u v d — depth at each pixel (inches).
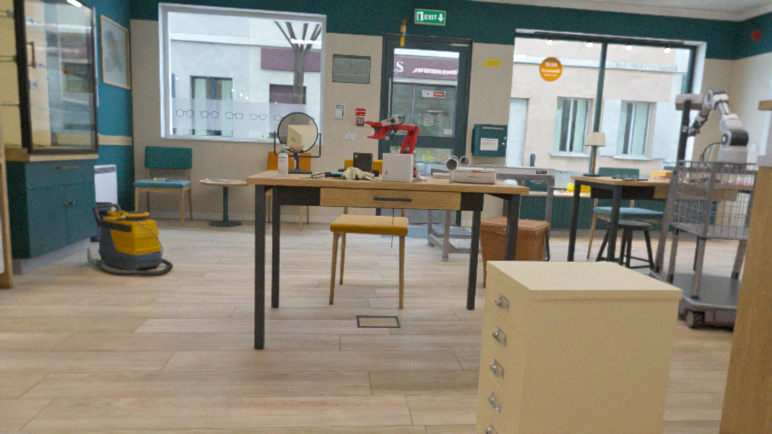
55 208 135.21
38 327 91.28
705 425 67.28
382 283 131.57
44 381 71.45
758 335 59.56
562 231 225.68
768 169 58.83
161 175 223.02
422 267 151.70
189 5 214.39
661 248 129.01
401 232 108.36
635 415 47.45
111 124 197.60
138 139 219.80
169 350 83.76
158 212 224.81
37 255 127.62
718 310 103.43
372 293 122.04
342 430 62.29
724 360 89.92
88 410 64.31
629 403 47.15
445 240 159.49
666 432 65.12
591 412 46.66
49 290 113.31
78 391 69.05
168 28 219.22
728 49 241.26
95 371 75.10
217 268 139.72
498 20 228.11
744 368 61.45
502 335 50.02
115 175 194.93
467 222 240.18
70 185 142.51
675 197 119.86
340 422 64.09
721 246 214.98
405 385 74.99
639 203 225.77
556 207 222.28
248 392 70.81
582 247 197.83
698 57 244.60
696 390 77.53
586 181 147.87
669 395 75.48
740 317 62.27
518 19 228.97
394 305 113.44
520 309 45.91
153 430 60.53
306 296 117.28
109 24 193.06
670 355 47.06
